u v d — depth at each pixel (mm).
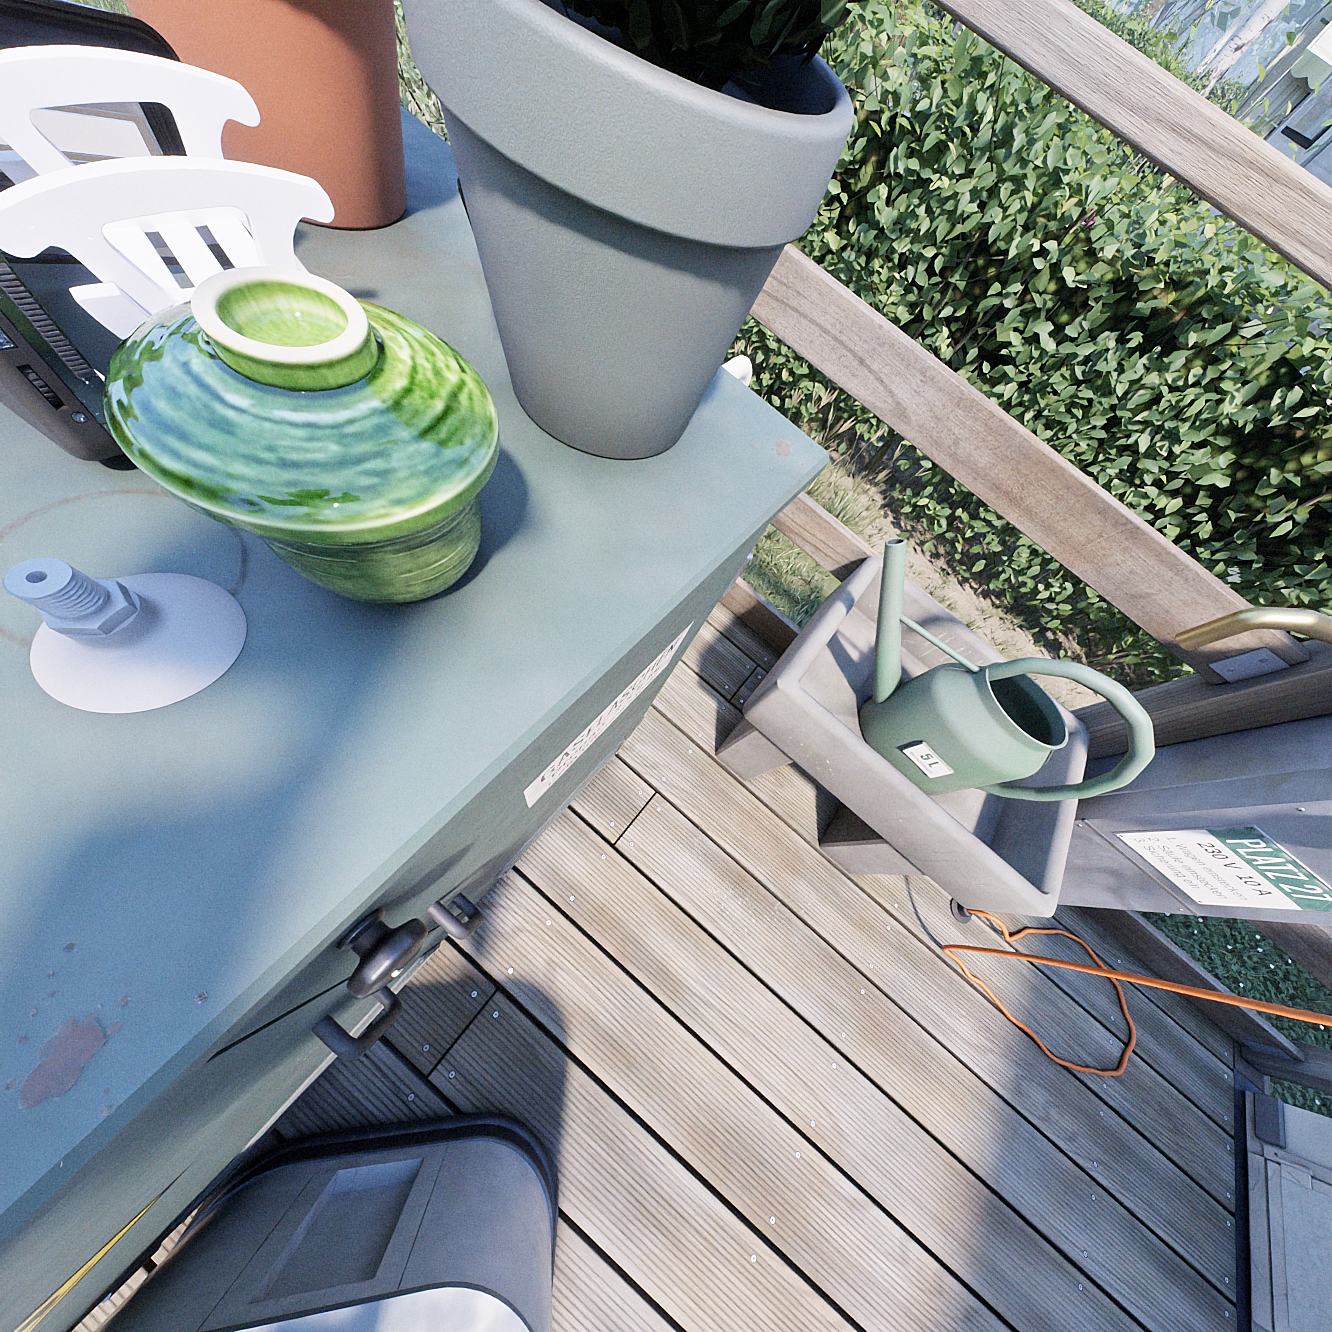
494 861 469
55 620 118
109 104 160
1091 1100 916
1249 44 6105
